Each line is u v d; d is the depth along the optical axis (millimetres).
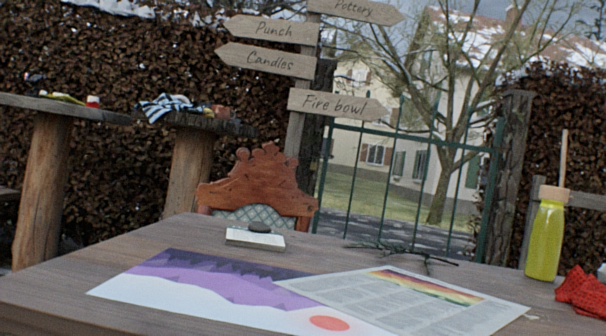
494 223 2671
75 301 433
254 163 1487
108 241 689
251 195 1500
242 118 2880
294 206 1570
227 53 2482
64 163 2313
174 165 2244
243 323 452
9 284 440
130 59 2872
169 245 730
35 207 2225
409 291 684
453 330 534
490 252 2669
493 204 2697
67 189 2838
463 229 10445
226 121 2067
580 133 2739
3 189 2719
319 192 2744
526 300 750
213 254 718
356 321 513
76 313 406
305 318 495
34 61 2959
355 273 747
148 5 2869
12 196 2688
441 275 850
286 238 961
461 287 776
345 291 624
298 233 1051
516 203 2743
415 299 645
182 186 2221
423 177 2720
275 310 505
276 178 1527
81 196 2877
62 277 493
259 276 631
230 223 1033
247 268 663
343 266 786
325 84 2737
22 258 2225
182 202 2221
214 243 798
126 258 615
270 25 2548
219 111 2195
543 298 783
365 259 880
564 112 2852
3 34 3023
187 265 627
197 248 742
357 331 482
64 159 2307
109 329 392
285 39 2529
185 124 2012
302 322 482
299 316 499
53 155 2250
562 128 2734
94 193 2849
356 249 972
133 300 463
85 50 3078
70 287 468
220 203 1462
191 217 1029
